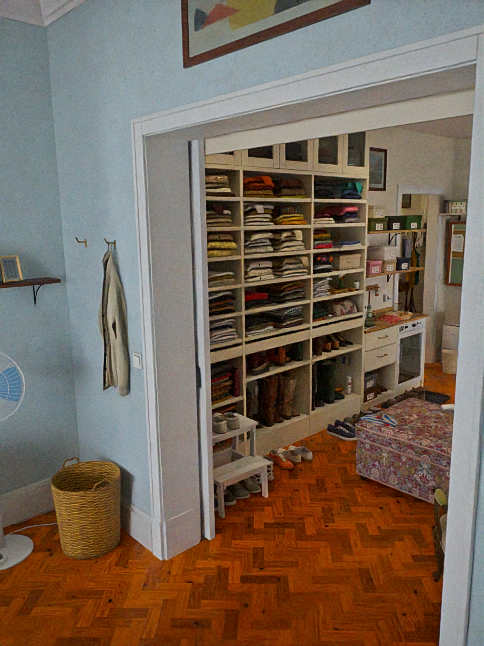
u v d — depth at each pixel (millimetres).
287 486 3707
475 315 1461
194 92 2204
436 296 6601
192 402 2915
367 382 5105
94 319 3142
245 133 2478
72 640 2374
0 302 3092
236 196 3692
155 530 2917
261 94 1916
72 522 2877
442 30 1433
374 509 3398
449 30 1419
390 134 5499
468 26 1383
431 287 6576
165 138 2576
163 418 2794
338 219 4524
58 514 2919
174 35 2246
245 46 1943
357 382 5021
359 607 2548
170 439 2844
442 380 6035
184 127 2284
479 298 1446
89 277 3113
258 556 2944
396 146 5602
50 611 2553
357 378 5015
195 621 2475
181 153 2654
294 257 4188
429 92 1701
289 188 4133
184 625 2452
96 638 2384
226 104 2054
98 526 2909
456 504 1583
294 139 2271
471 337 1478
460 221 6478
